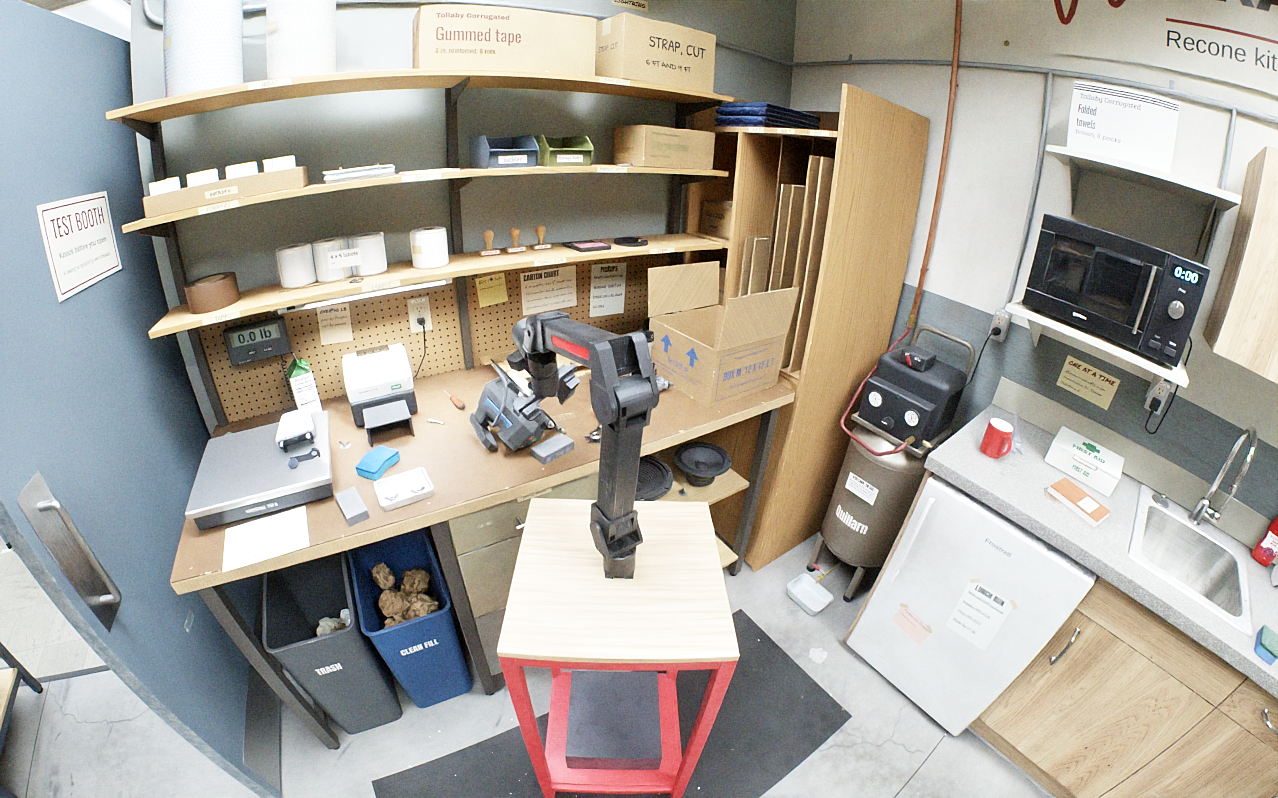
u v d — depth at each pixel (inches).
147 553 30.07
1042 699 36.21
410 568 59.69
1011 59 42.63
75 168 22.77
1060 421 49.10
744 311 50.92
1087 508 35.78
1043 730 35.65
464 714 51.99
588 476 47.18
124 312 32.08
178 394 42.38
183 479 40.34
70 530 19.14
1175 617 23.37
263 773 35.06
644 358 27.09
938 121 54.63
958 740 45.97
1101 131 31.04
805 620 67.35
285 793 37.12
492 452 45.94
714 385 54.02
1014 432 49.28
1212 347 25.74
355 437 46.66
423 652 47.08
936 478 46.78
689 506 40.56
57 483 20.01
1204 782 17.23
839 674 58.20
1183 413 34.42
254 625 48.30
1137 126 27.68
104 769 29.10
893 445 59.51
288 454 38.44
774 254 61.12
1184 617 22.58
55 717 30.86
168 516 35.46
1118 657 28.92
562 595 31.55
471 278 58.20
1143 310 28.98
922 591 49.06
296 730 44.92
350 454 43.92
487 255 53.66
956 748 45.01
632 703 46.61
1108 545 31.73
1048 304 38.48
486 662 51.33
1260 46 15.67
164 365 39.73
